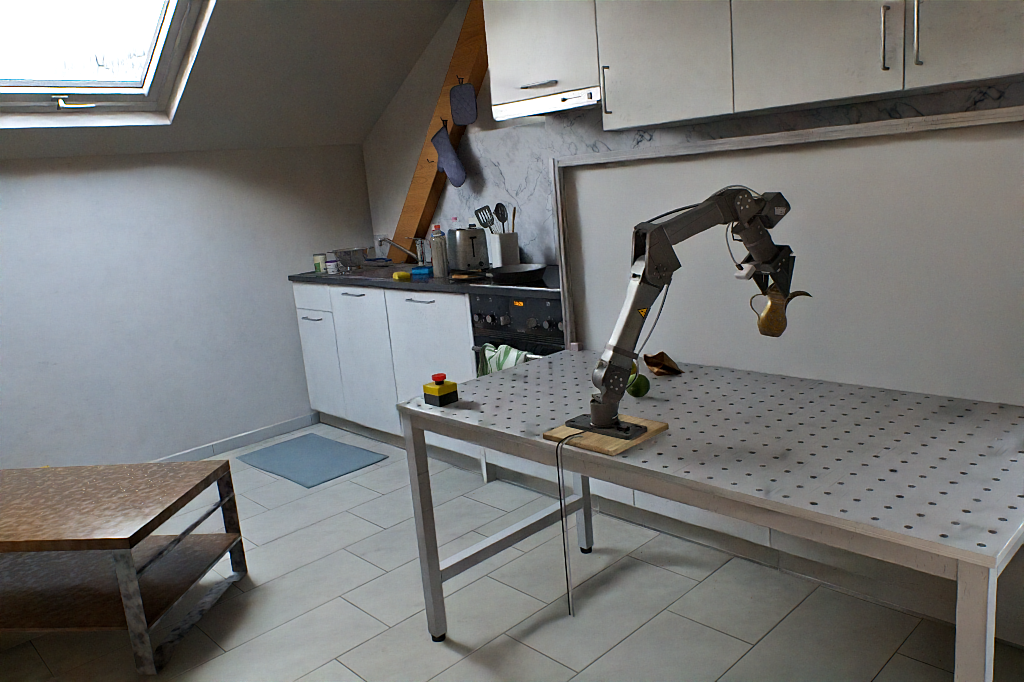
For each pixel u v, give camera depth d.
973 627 1.162
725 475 1.481
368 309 3.892
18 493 2.603
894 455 1.502
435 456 3.827
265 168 4.269
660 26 2.654
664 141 3.129
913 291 1.820
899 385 1.888
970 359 1.761
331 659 2.268
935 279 1.780
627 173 2.345
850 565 2.284
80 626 2.265
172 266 3.970
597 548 2.785
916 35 2.062
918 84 2.118
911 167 1.769
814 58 2.304
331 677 2.184
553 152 3.569
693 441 1.675
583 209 2.499
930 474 1.402
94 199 3.693
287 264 4.409
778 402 1.884
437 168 4.014
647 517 2.891
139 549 2.744
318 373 4.408
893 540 1.214
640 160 2.301
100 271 3.738
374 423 4.076
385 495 3.443
